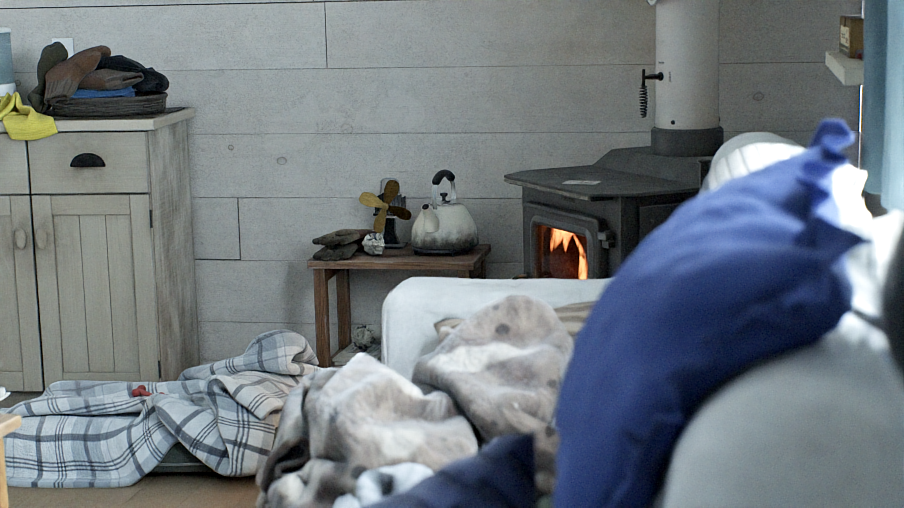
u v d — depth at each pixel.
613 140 4.616
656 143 4.172
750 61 4.503
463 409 2.312
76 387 4.327
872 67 2.597
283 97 4.776
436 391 2.414
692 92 4.106
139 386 4.284
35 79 4.912
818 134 1.438
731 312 1.170
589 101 4.608
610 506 1.201
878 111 2.604
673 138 4.127
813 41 4.461
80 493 3.917
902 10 2.244
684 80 4.103
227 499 3.845
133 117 4.432
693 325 1.180
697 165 3.988
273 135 4.803
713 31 4.102
